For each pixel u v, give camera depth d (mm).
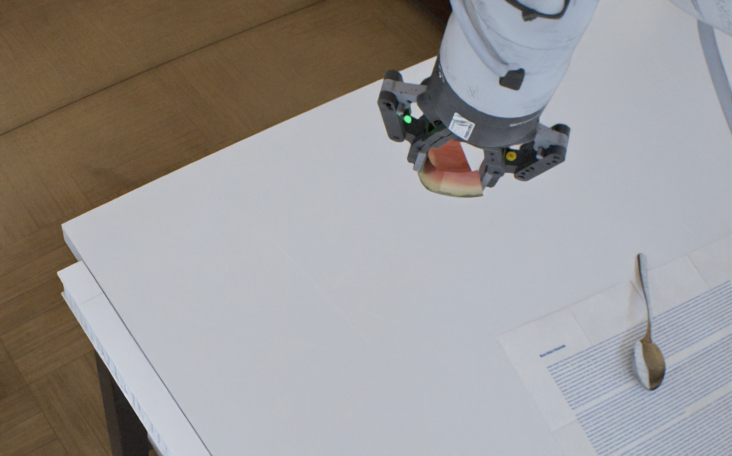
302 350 876
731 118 305
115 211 955
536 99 464
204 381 858
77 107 2069
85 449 1646
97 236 939
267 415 841
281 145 1007
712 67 309
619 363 874
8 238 1878
